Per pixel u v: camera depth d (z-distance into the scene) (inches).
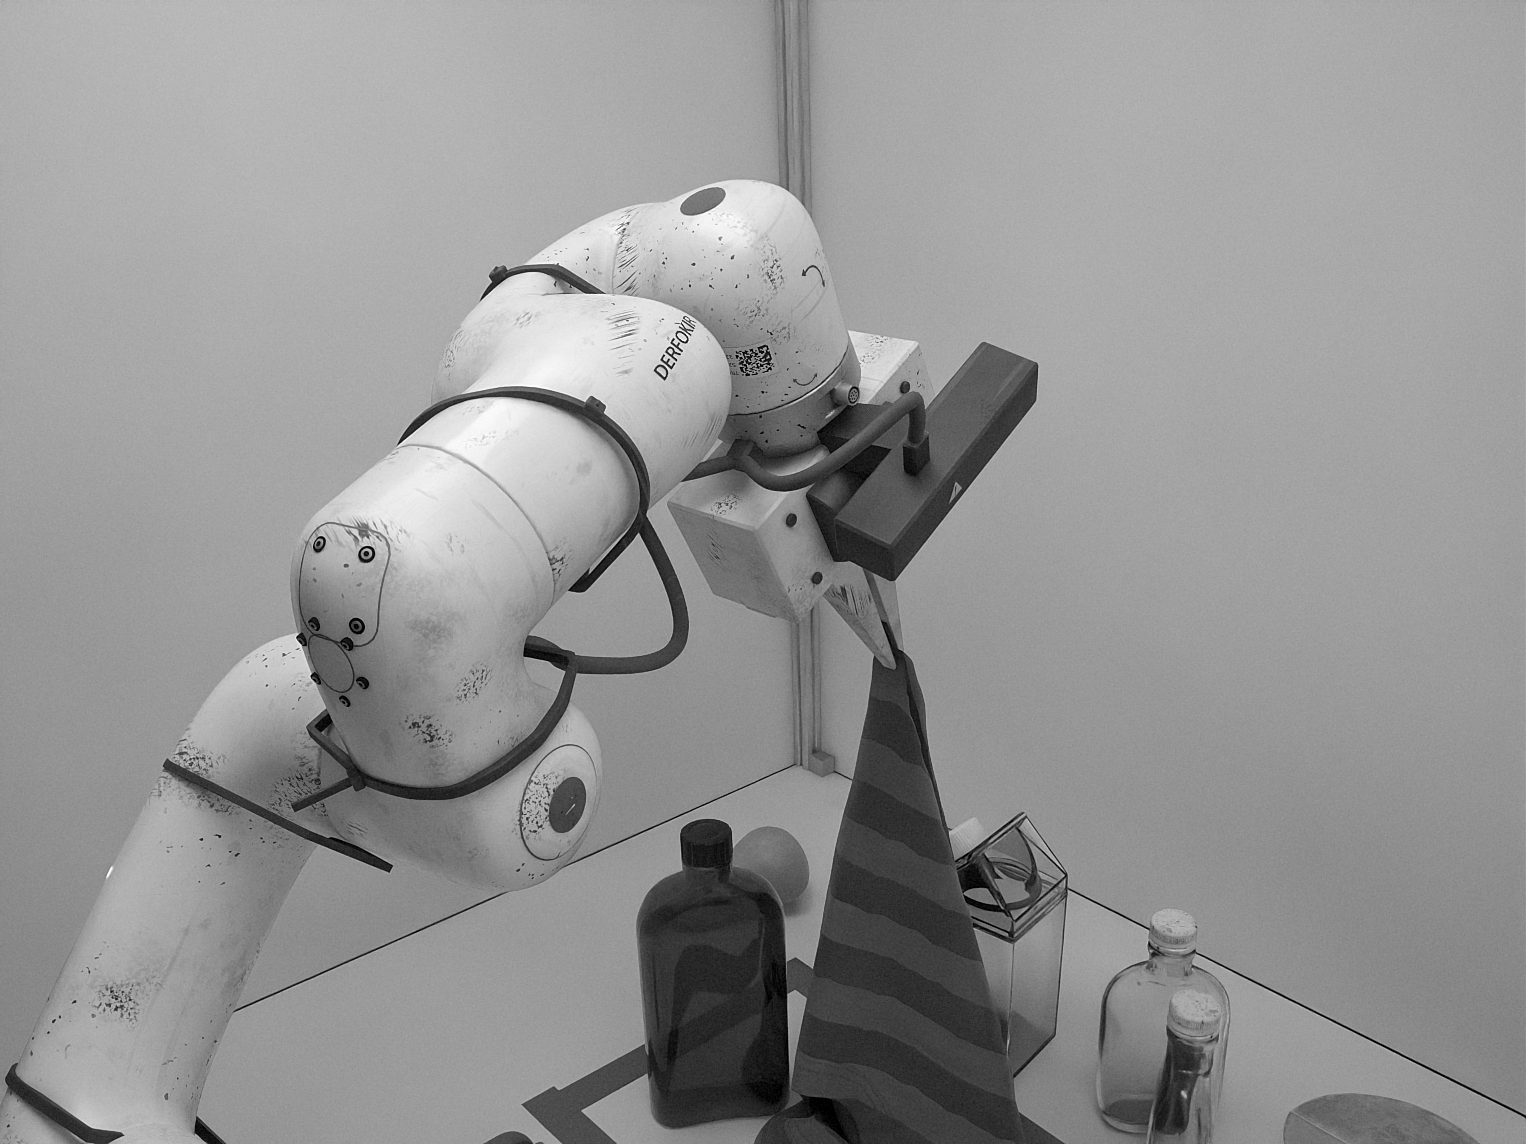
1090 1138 34.03
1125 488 38.86
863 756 30.88
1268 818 37.89
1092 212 37.36
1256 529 35.93
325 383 36.97
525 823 18.64
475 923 43.78
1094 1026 38.08
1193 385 36.30
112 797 35.87
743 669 50.16
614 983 40.65
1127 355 37.67
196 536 35.67
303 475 37.21
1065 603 41.66
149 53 31.98
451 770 17.79
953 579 45.11
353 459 38.06
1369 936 36.30
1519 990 33.34
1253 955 39.45
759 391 23.38
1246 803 38.34
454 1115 35.52
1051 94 37.39
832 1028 31.49
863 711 50.42
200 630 36.36
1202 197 34.69
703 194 22.65
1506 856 32.78
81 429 33.11
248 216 34.49
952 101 40.09
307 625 17.16
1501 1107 34.34
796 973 40.82
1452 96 29.38
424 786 17.93
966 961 30.91
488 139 38.32
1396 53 30.06
